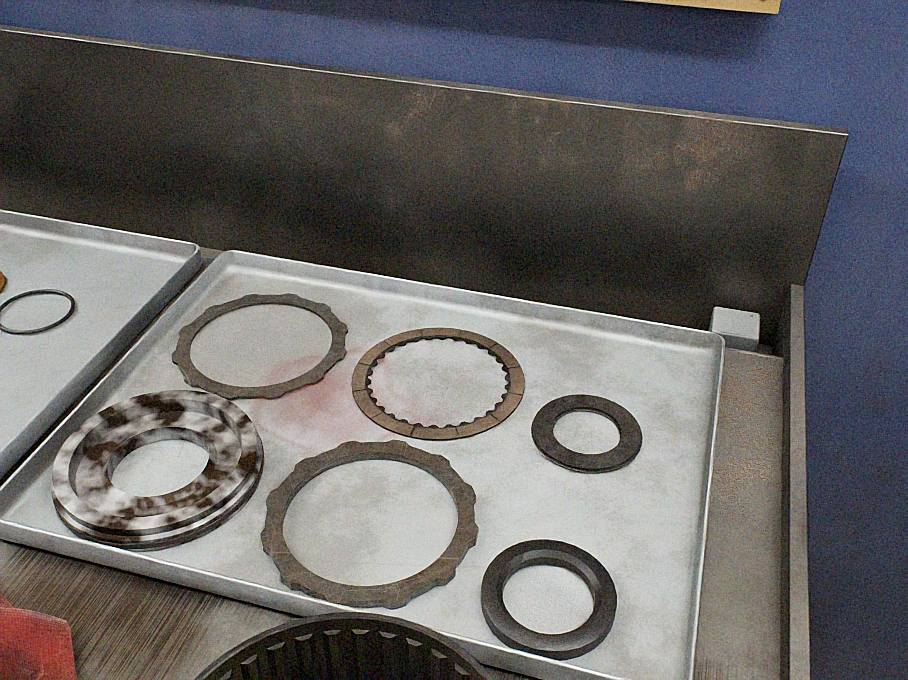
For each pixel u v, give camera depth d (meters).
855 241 0.784
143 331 0.764
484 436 0.664
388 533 0.591
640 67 0.749
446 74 0.799
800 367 0.700
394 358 0.734
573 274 0.847
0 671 0.478
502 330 0.765
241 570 0.567
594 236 0.818
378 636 0.428
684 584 0.562
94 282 0.815
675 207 0.779
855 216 0.772
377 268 0.907
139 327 0.754
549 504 0.612
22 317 0.773
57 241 0.869
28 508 0.606
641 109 0.739
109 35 0.873
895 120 0.718
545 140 0.777
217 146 0.876
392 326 0.768
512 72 0.782
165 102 0.863
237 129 0.858
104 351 0.713
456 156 0.810
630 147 0.759
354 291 0.807
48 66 0.877
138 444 0.649
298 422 0.674
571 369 0.725
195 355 0.735
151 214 0.949
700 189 0.764
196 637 0.533
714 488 0.629
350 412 0.683
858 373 0.859
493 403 0.692
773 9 0.675
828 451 0.921
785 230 0.764
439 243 0.869
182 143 0.885
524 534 0.592
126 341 0.740
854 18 0.684
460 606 0.548
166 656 0.523
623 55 0.747
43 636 0.511
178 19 0.842
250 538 0.587
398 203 0.856
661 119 0.738
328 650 0.431
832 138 0.709
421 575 0.556
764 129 0.720
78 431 0.637
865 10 0.679
